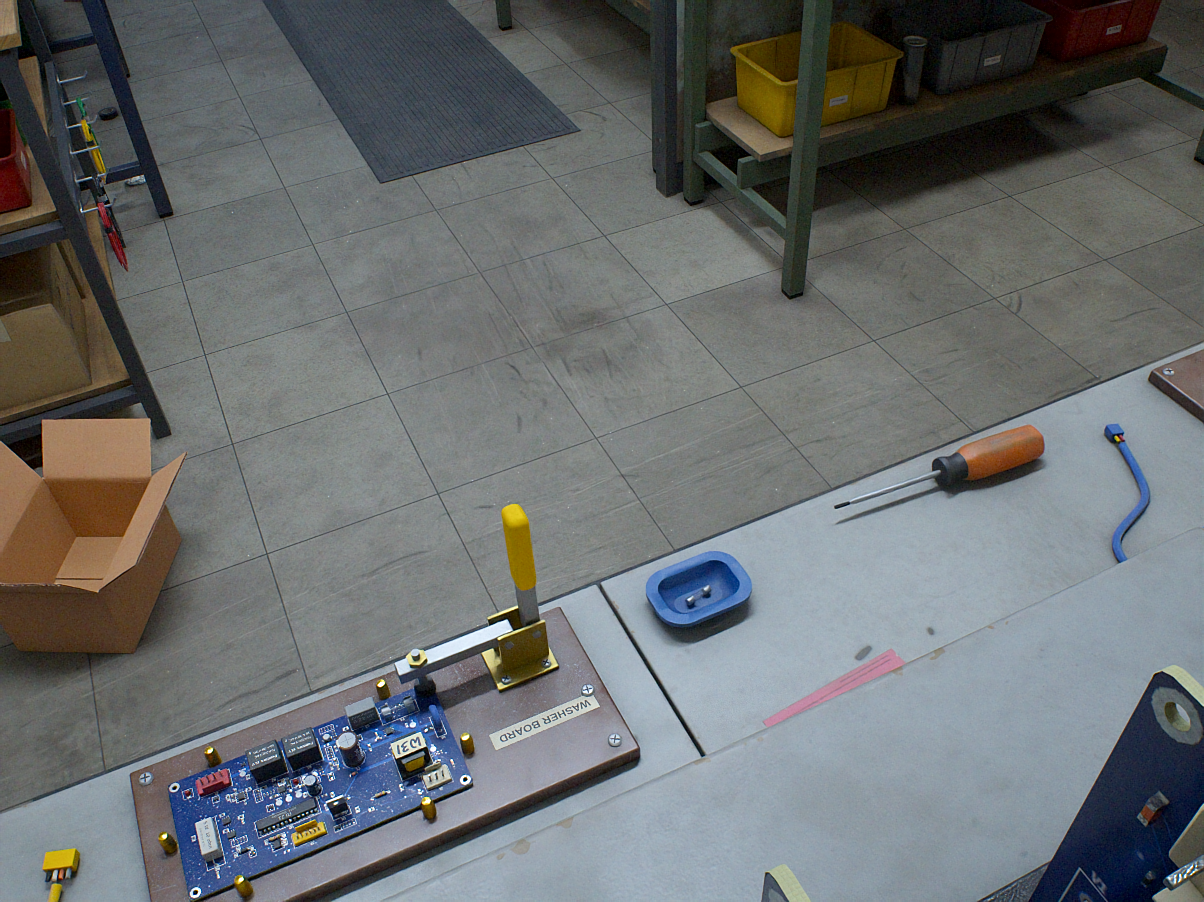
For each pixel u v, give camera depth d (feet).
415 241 8.716
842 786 0.615
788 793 0.614
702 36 7.915
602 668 2.295
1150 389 2.856
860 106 8.096
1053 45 8.750
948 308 7.707
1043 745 0.627
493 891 0.580
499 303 8.022
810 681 2.244
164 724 5.469
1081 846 0.410
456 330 7.804
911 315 7.667
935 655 0.678
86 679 5.697
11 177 5.862
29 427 6.633
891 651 2.286
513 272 8.314
